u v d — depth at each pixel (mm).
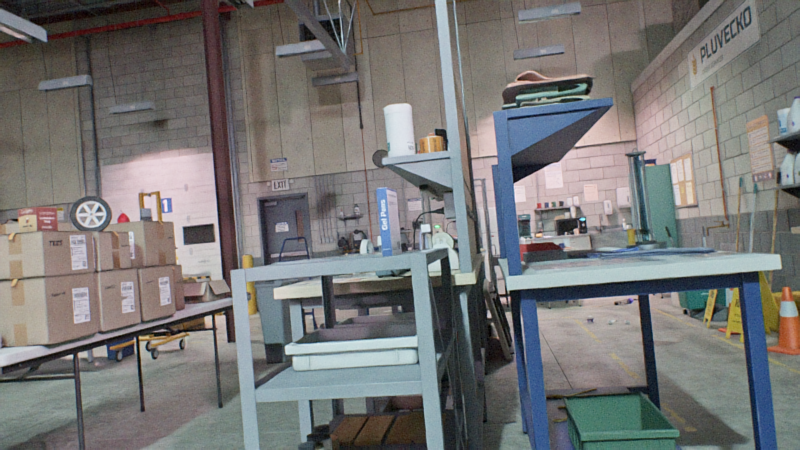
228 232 7358
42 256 2440
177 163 11381
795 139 4899
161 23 11405
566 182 10322
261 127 11173
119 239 2969
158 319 3301
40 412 4432
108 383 5337
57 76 11873
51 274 2474
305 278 11217
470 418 2151
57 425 4005
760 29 5448
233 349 6693
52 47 11907
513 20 10488
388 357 1487
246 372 1361
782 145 4917
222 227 7372
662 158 8798
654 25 10116
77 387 2728
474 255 3705
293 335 2262
